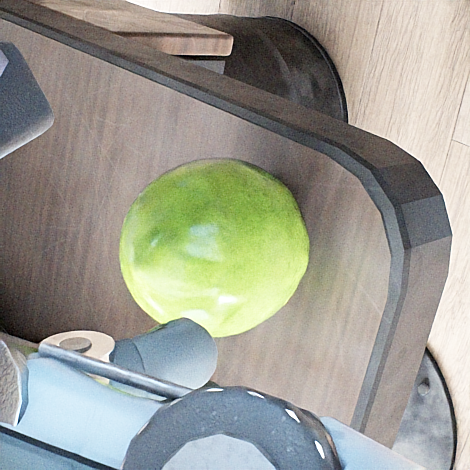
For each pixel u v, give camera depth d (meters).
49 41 0.355
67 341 0.154
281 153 0.270
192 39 0.417
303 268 0.247
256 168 0.247
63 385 0.090
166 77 0.306
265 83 1.011
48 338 0.156
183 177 0.235
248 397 0.079
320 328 0.269
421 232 0.249
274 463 0.076
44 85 0.362
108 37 0.357
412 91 1.049
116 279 0.344
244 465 0.077
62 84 0.352
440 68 1.015
